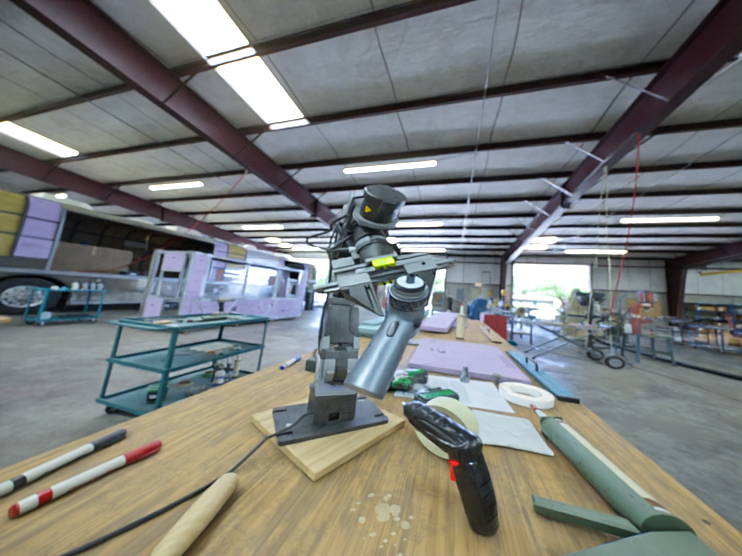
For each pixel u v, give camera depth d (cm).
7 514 27.3
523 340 608.0
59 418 160.7
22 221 510.9
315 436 42.5
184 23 356.6
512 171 638.0
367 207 34.5
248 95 473.6
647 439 180.9
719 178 596.4
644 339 784.3
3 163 701.9
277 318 666.2
